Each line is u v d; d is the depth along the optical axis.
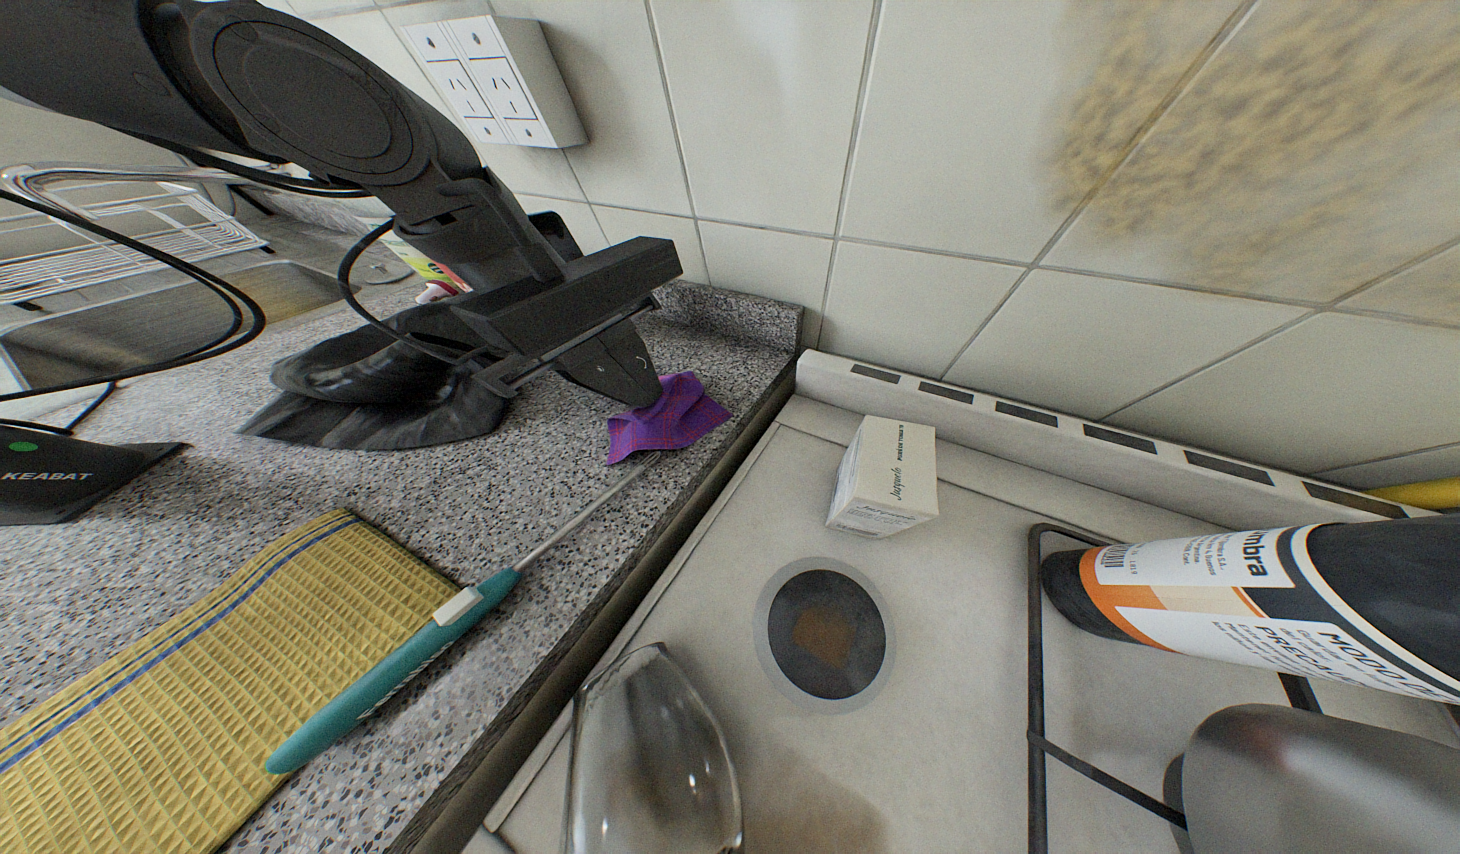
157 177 0.405
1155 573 0.166
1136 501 0.278
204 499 0.253
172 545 0.228
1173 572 0.158
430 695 0.170
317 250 0.626
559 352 0.208
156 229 0.705
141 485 0.263
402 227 0.156
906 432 0.199
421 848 0.158
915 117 0.179
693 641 0.218
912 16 0.151
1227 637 0.141
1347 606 0.109
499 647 0.184
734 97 0.208
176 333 0.543
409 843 0.148
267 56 0.107
